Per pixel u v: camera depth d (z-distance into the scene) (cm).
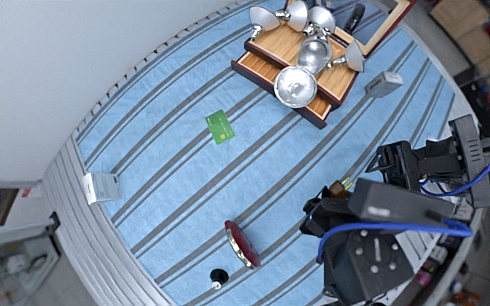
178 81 43.9
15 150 25.1
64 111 34.6
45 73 23.0
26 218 42.9
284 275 35.8
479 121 109.7
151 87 43.8
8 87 16.4
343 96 36.2
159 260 36.2
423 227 7.8
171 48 46.1
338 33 38.1
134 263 36.1
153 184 39.4
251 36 36.6
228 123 41.6
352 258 11.5
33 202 43.8
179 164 40.2
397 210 10.0
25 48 15.5
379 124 41.9
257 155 40.5
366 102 42.9
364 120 42.0
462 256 49.3
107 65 37.2
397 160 22.4
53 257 99.5
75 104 36.7
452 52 158.5
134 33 36.1
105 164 40.2
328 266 17.0
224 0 46.7
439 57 153.5
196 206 38.7
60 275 106.4
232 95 43.0
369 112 42.4
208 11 47.2
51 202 38.0
